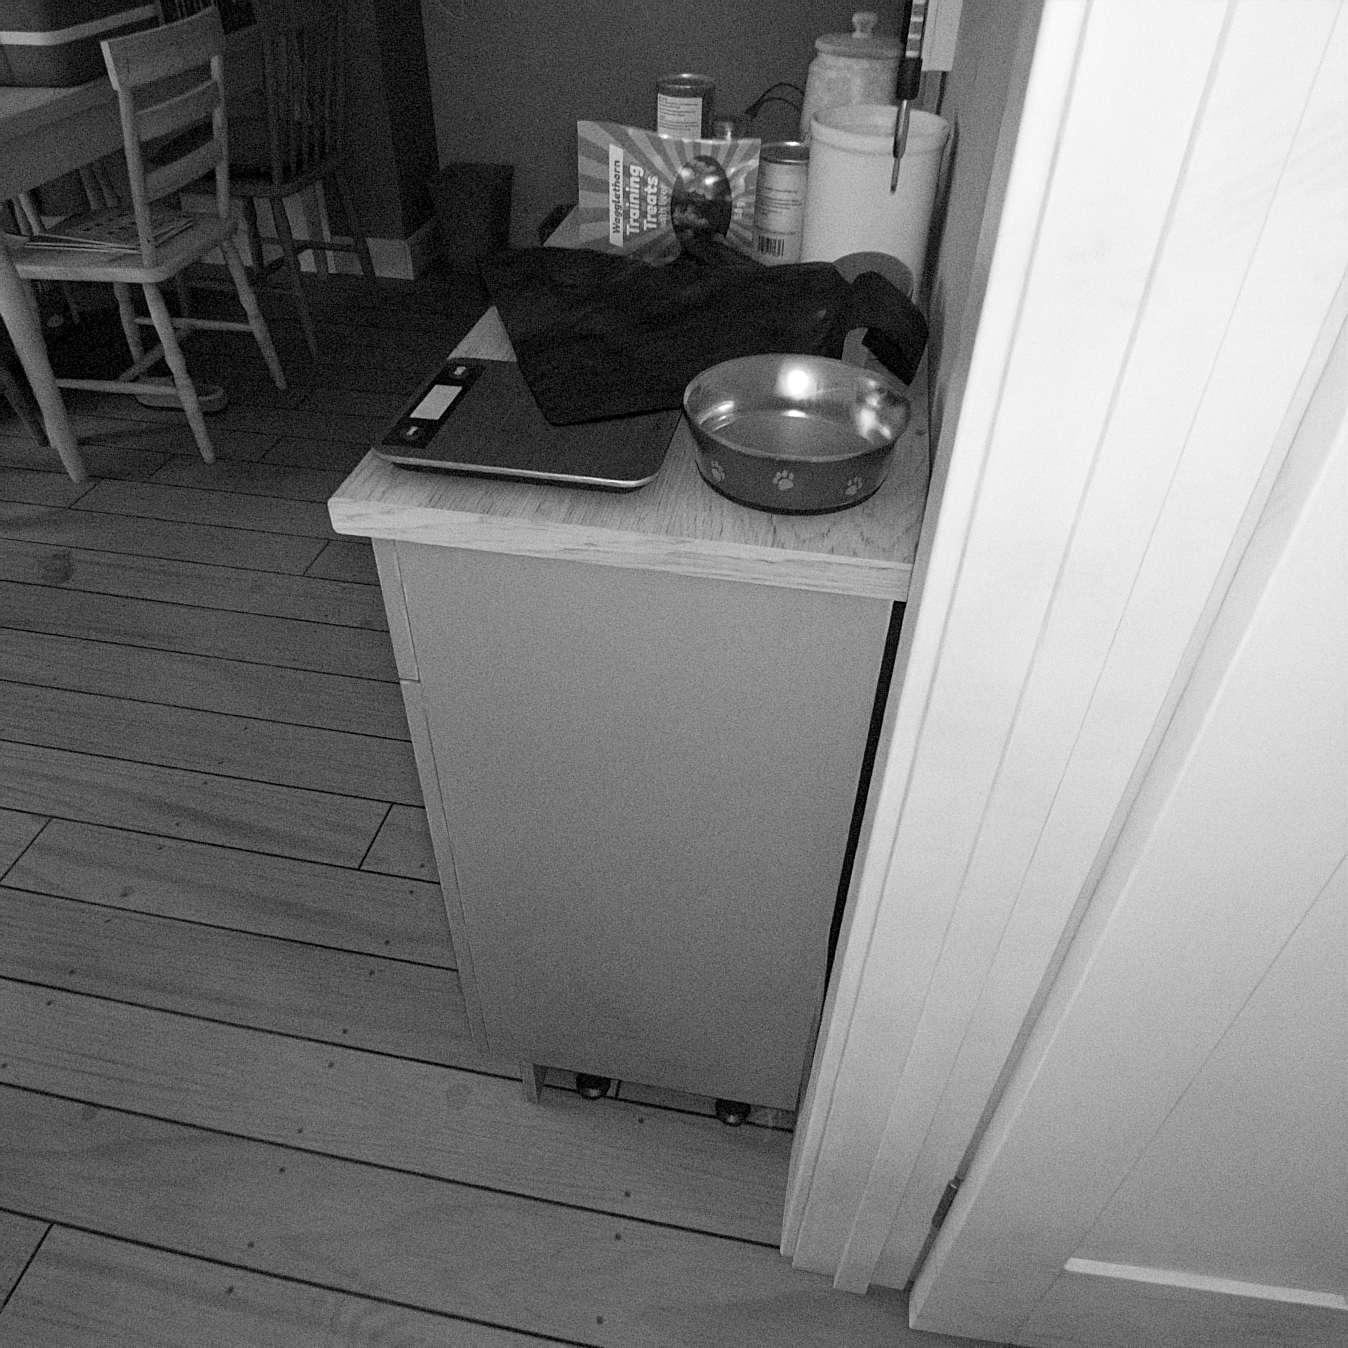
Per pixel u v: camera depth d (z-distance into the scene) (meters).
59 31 2.093
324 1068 1.297
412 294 3.261
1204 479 0.474
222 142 2.321
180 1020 1.343
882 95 1.211
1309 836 0.550
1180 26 0.367
